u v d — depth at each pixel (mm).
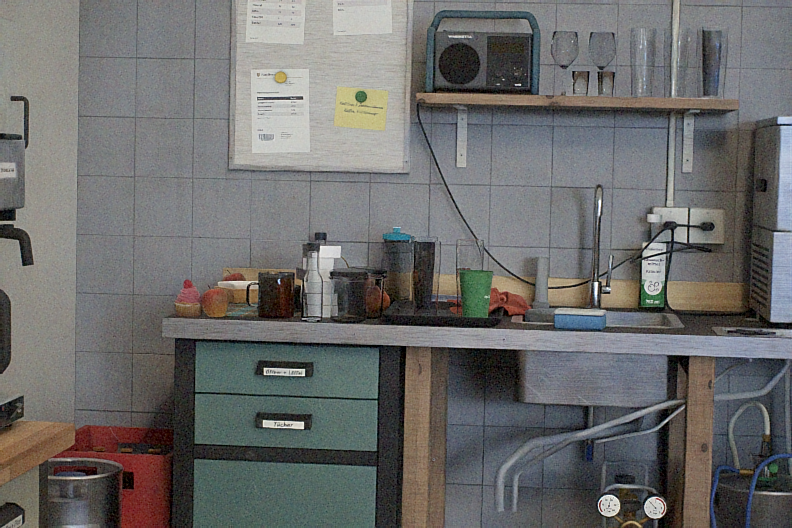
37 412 3993
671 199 4097
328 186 4200
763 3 4062
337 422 3619
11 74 3330
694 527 3537
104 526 3663
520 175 4148
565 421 4172
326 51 4164
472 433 4198
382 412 3607
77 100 4248
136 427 4261
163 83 4228
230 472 3650
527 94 4135
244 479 3647
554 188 4141
